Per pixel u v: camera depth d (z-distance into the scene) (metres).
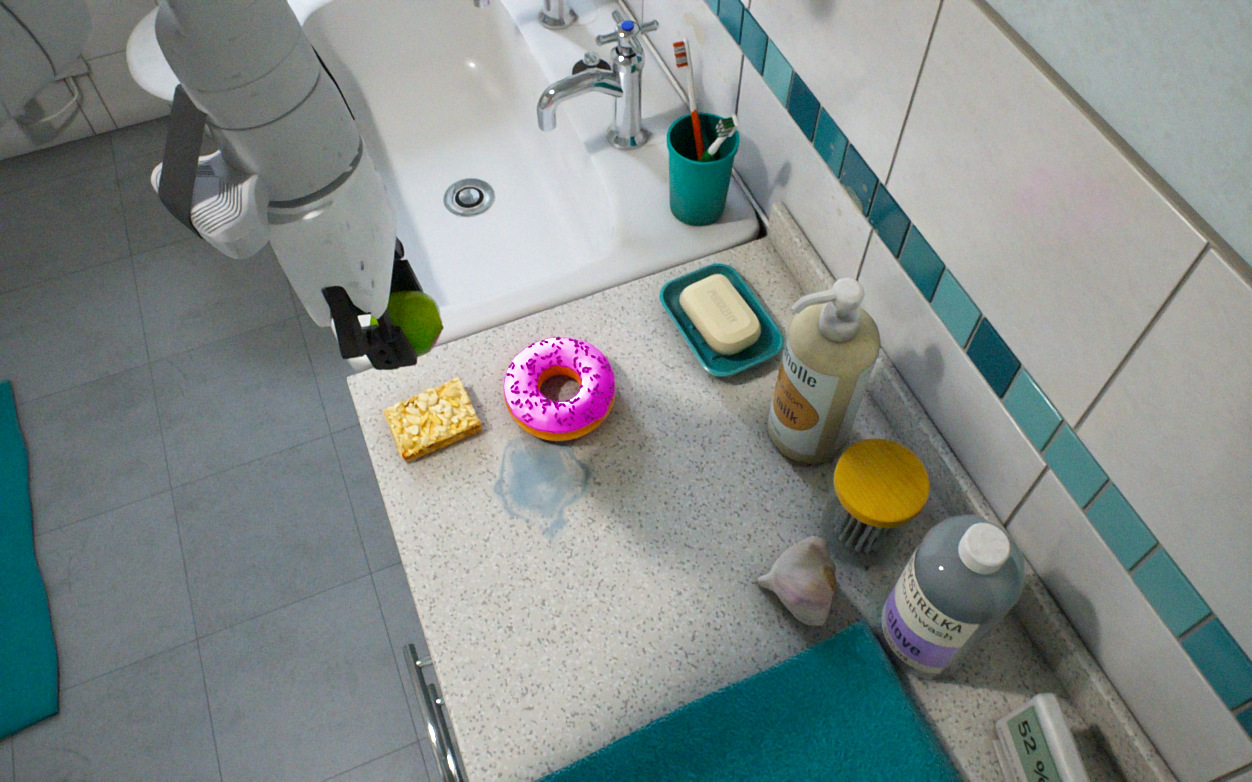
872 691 0.771
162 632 1.696
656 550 0.866
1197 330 0.563
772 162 1.024
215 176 0.563
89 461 1.884
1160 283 0.579
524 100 1.336
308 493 1.842
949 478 0.860
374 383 0.966
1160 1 0.528
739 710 0.767
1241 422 0.554
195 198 0.553
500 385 0.964
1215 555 0.606
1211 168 0.531
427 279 1.218
